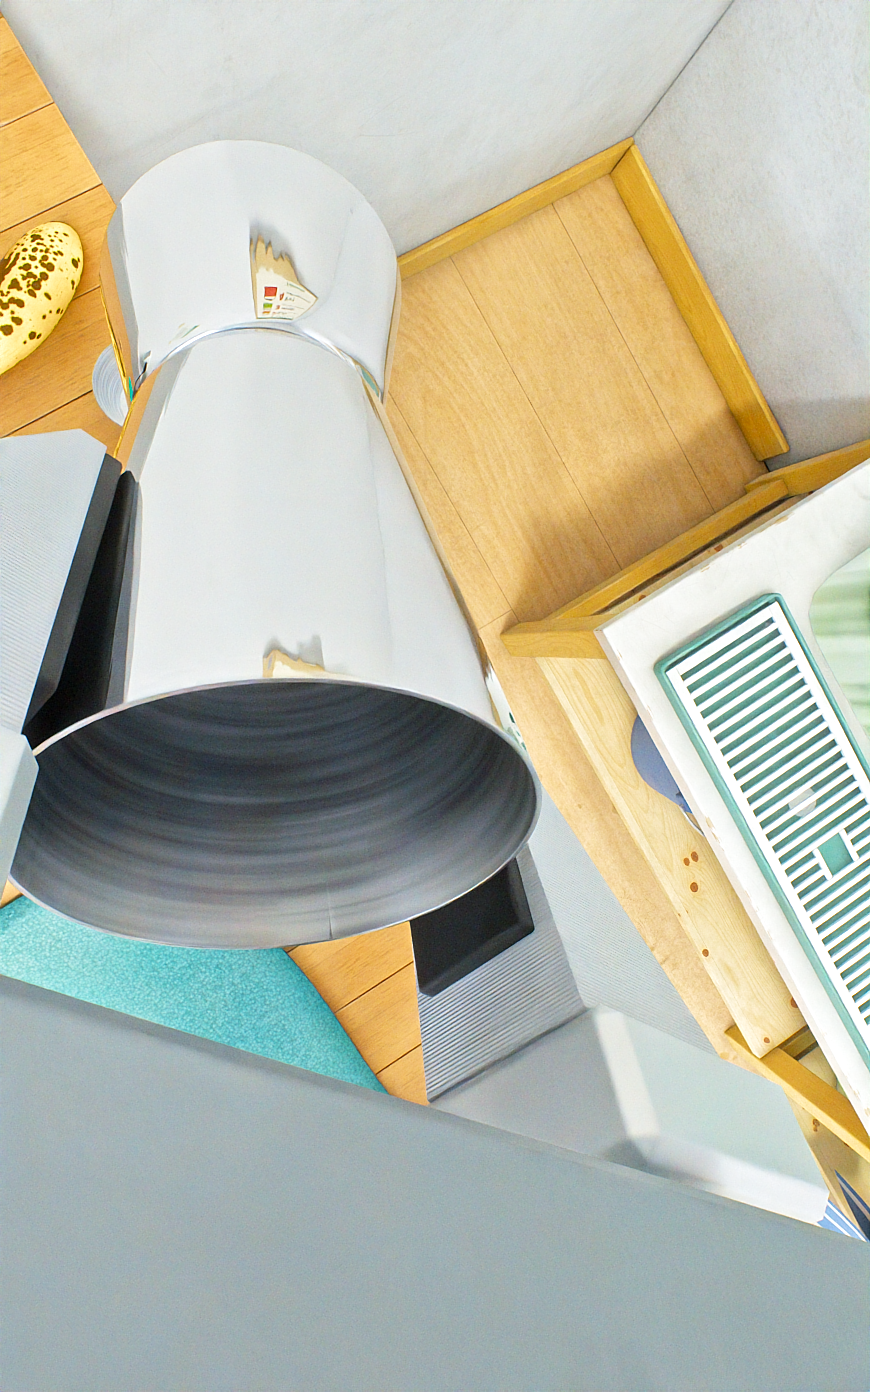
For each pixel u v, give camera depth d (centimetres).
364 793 9.1
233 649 5.4
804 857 95.0
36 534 5.8
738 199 117.1
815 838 95.2
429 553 7.2
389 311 11.0
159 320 9.4
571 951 7.3
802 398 126.9
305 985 46.8
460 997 7.8
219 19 57.8
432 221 116.5
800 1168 7.1
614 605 129.5
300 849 9.0
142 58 57.3
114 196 70.3
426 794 8.7
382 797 9.0
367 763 9.3
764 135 107.9
